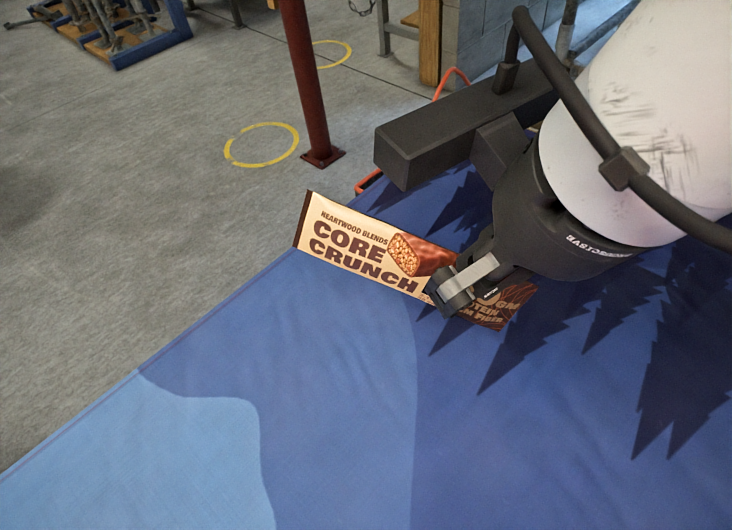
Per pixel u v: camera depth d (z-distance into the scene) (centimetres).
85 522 37.7
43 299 166.5
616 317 45.2
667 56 13.3
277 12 319.8
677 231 17.5
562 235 20.3
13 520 38.4
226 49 288.9
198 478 39.1
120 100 259.1
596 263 21.2
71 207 200.0
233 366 45.9
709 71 12.4
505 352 43.9
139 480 39.5
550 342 44.1
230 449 40.5
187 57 287.0
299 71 172.5
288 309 49.8
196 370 46.0
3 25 346.5
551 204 20.7
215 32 307.9
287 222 180.3
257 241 175.1
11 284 173.0
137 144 227.6
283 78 257.0
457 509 35.7
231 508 37.3
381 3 240.3
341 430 40.6
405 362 44.3
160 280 166.9
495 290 28.5
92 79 280.0
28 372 146.7
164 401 44.1
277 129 224.0
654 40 13.6
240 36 299.7
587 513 34.6
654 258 49.4
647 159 15.1
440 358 44.2
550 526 34.3
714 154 13.6
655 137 14.4
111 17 334.7
